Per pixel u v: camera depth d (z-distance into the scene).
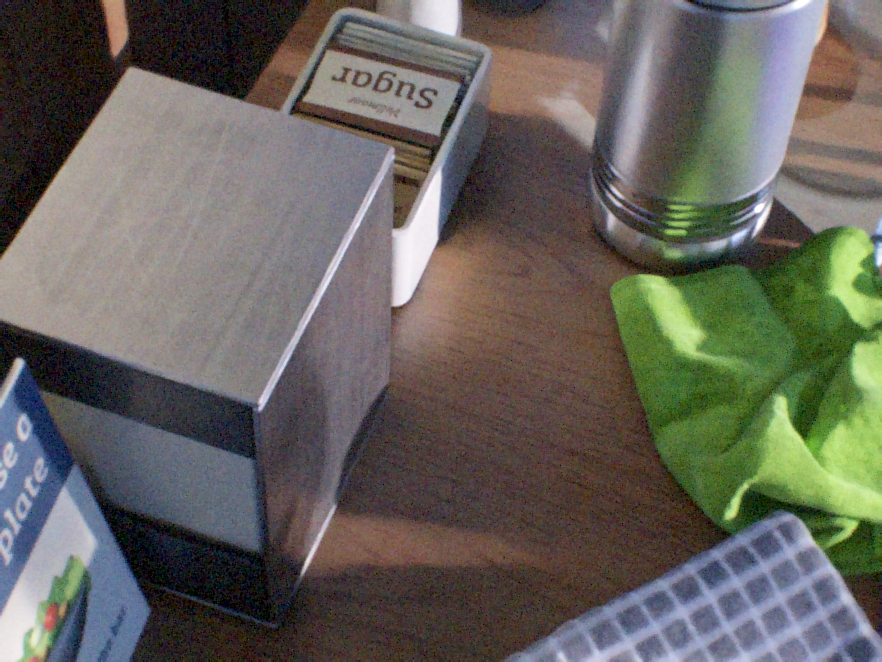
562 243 0.824
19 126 0.830
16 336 0.607
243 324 0.605
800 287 0.803
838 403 0.746
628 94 0.749
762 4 0.689
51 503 0.624
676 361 0.770
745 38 0.702
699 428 0.756
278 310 0.609
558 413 0.771
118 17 0.880
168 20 0.934
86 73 0.868
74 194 0.634
